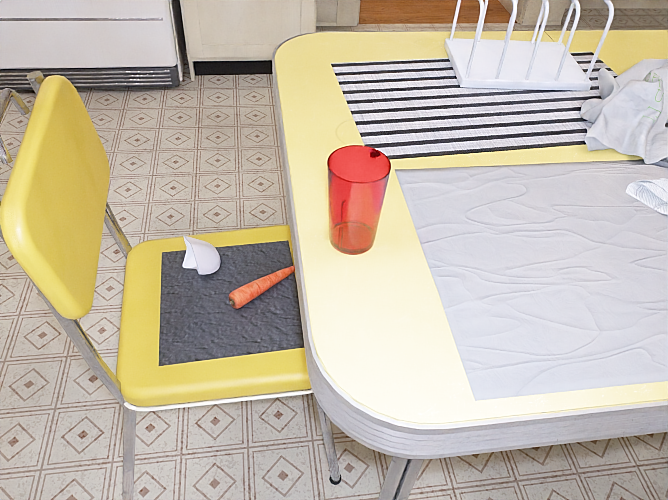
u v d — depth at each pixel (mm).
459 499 1280
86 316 1582
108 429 1351
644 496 1309
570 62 1128
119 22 2187
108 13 2158
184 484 1269
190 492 1257
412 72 1099
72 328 807
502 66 1098
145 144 2174
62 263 730
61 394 1408
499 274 725
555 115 1014
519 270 733
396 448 606
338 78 1065
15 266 1698
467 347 643
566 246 772
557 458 1363
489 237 776
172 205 1933
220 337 1005
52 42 2203
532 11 3132
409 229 779
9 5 2089
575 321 679
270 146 2211
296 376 963
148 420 1373
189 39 2367
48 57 2241
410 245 757
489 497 1287
